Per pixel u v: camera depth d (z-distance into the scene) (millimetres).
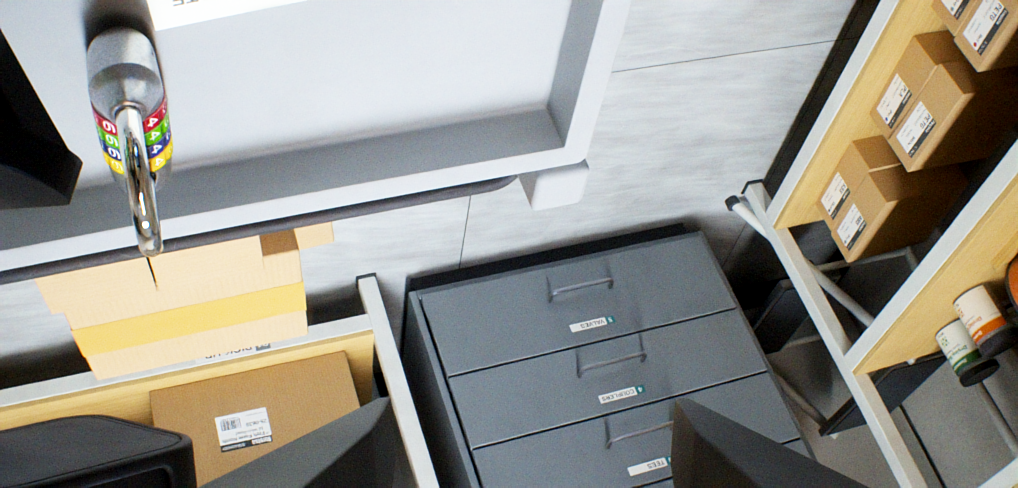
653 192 2177
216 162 394
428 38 377
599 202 2139
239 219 389
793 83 2002
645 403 1993
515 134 423
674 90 1894
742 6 1751
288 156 401
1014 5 1499
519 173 452
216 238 461
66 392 1841
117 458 173
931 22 1727
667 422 1931
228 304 1014
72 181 113
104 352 1012
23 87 117
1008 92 1705
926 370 2233
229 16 337
